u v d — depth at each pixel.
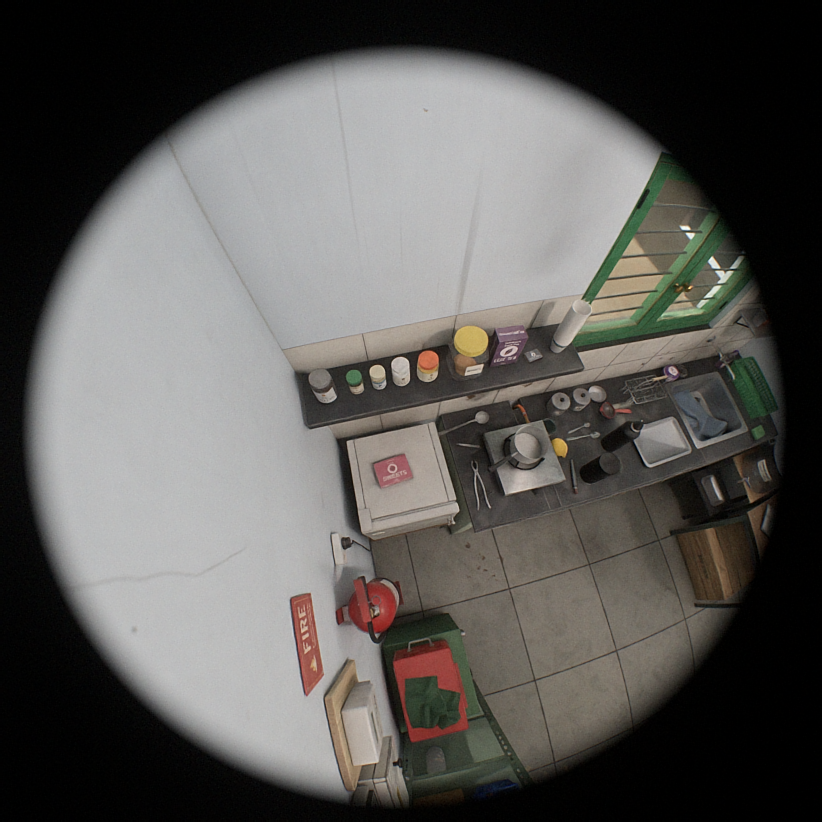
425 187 0.631
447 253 0.801
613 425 1.688
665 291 1.182
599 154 0.610
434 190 0.641
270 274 0.740
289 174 0.549
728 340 1.681
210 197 0.545
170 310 0.417
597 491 1.560
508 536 2.287
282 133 0.481
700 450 1.623
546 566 2.204
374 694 0.773
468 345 0.972
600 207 0.744
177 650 0.289
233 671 0.371
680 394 1.895
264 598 0.517
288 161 0.527
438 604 2.133
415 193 0.639
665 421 1.673
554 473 1.521
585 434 1.673
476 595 2.148
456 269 0.856
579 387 1.777
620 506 2.341
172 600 0.306
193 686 0.291
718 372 1.805
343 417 1.056
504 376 1.101
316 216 0.639
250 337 0.730
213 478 0.452
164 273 0.412
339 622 0.916
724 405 1.777
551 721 1.830
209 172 0.504
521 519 1.516
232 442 0.537
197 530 0.384
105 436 0.269
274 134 0.479
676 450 1.626
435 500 1.464
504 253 0.836
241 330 0.681
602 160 0.624
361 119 0.490
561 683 1.919
